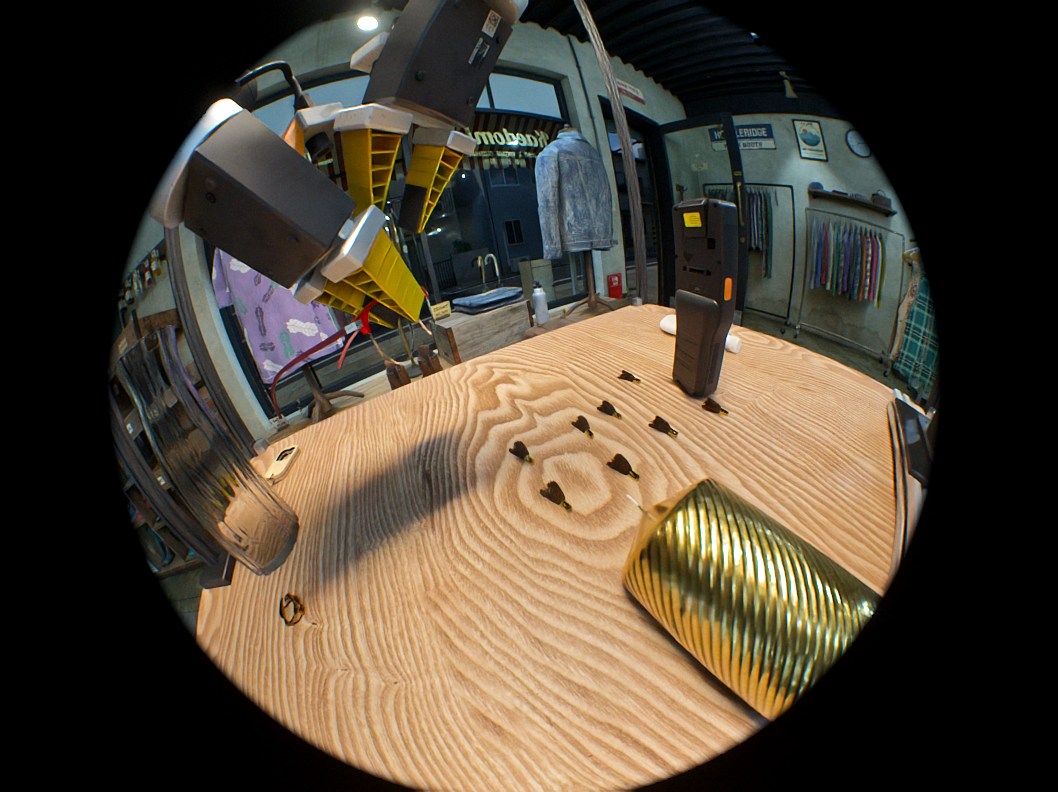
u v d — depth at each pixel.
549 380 0.315
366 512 0.174
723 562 0.057
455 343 1.068
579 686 0.063
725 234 0.142
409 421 0.287
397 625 0.096
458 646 0.087
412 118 0.078
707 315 0.184
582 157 0.966
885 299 0.719
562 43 0.835
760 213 1.553
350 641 0.080
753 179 1.592
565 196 1.062
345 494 0.193
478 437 0.243
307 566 0.123
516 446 0.211
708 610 0.050
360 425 0.296
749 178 1.627
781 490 0.116
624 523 0.141
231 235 0.056
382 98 0.062
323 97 0.529
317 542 0.144
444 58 0.057
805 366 0.223
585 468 0.188
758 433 0.167
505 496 0.178
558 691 0.062
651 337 0.380
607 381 0.290
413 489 0.194
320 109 0.058
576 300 1.913
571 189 1.043
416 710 0.051
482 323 1.114
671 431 0.194
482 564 0.132
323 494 0.193
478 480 0.195
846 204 0.745
